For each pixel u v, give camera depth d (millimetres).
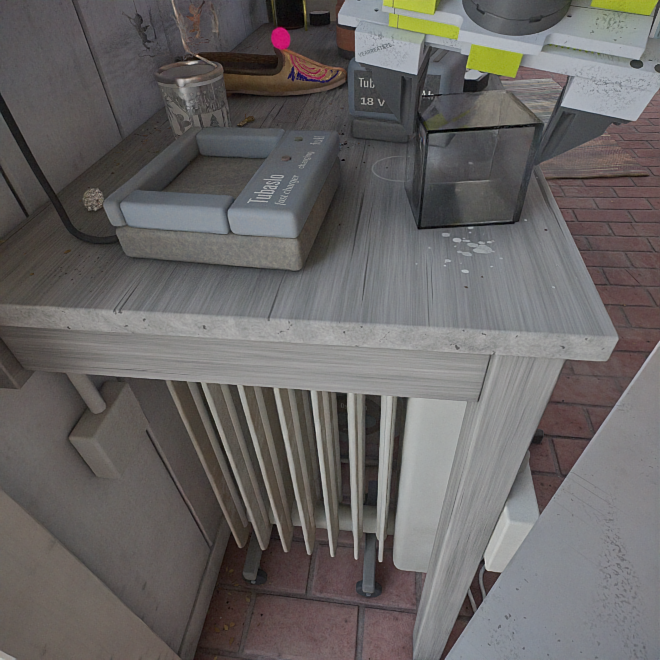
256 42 903
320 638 852
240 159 410
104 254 360
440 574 546
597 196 2018
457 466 427
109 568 571
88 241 370
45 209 421
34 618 419
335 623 868
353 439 585
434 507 676
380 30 284
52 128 439
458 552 500
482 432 352
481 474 391
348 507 878
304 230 320
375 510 870
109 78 519
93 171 479
